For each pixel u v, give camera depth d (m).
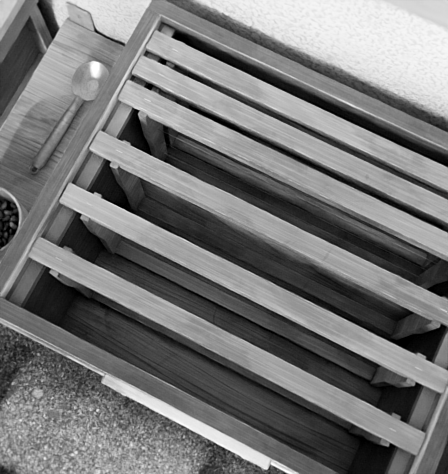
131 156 0.871
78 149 0.867
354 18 0.792
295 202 1.081
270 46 0.934
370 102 0.883
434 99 0.866
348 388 1.033
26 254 0.844
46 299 0.927
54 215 0.866
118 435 1.616
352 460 1.013
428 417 0.820
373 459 0.900
